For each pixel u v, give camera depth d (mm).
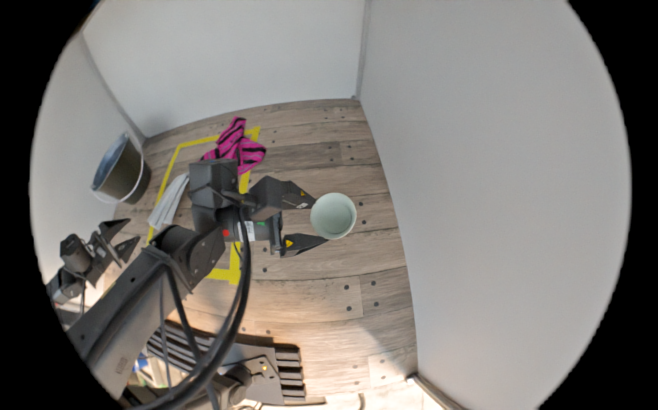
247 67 576
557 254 60
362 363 298
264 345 317
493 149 154
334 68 643
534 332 52
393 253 446
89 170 285
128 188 423
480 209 185
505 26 69
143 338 50
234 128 670
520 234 115
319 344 328
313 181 556
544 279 69
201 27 357
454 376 144
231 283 395
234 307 101
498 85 120
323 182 554
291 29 470
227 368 231
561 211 62
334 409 583
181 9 250
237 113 747
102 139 358
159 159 621
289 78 663
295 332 342
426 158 319
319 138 648
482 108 158
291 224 486
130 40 213
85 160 252
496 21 76
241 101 720
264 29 449
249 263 150
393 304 377
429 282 309
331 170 577
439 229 287
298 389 235
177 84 529
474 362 120
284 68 616
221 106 716
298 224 487
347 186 548
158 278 86
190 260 133
